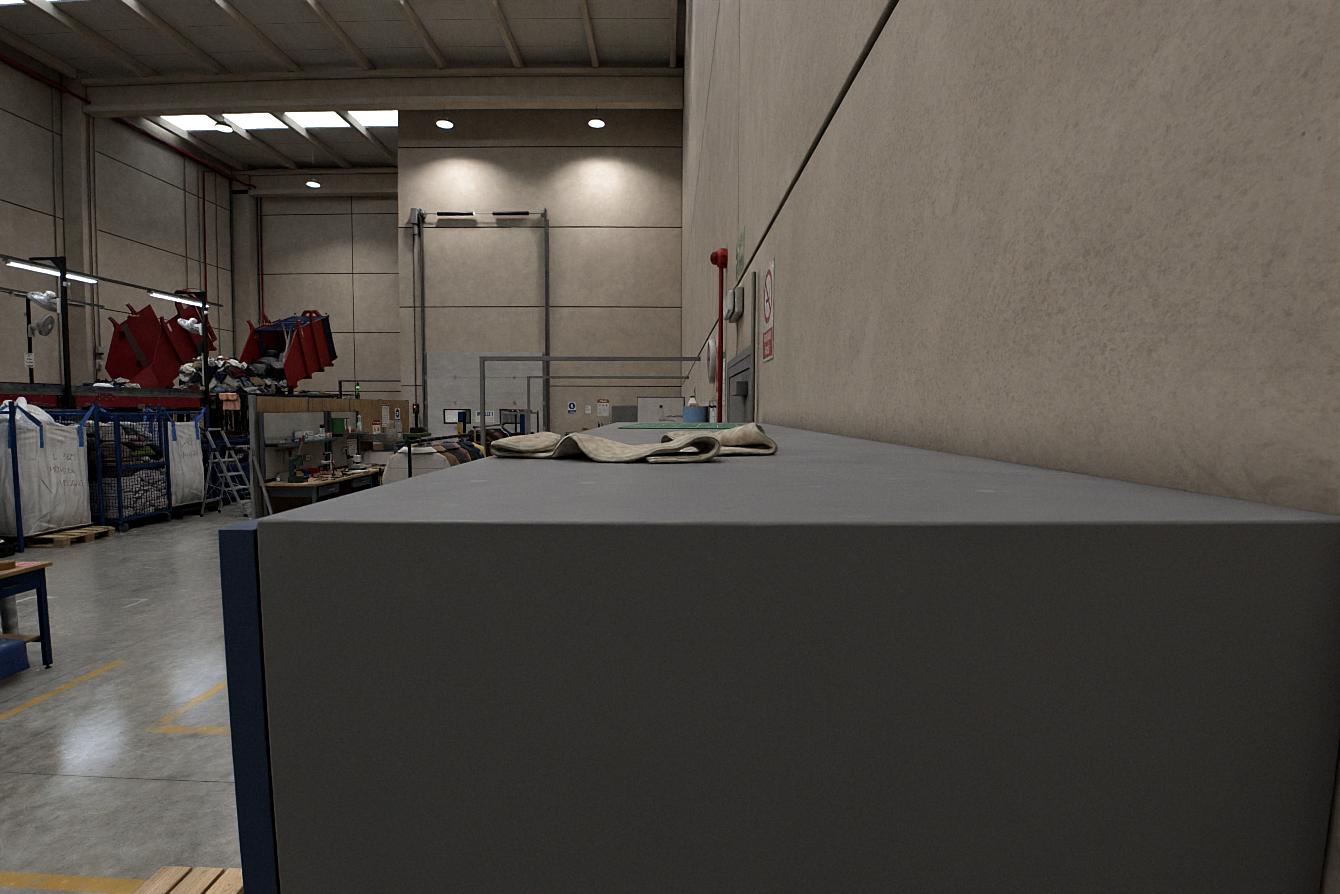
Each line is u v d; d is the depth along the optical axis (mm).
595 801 264
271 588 257
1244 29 313
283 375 14863
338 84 14270
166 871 1788
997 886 268
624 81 14299
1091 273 442
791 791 264
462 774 263
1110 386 423
